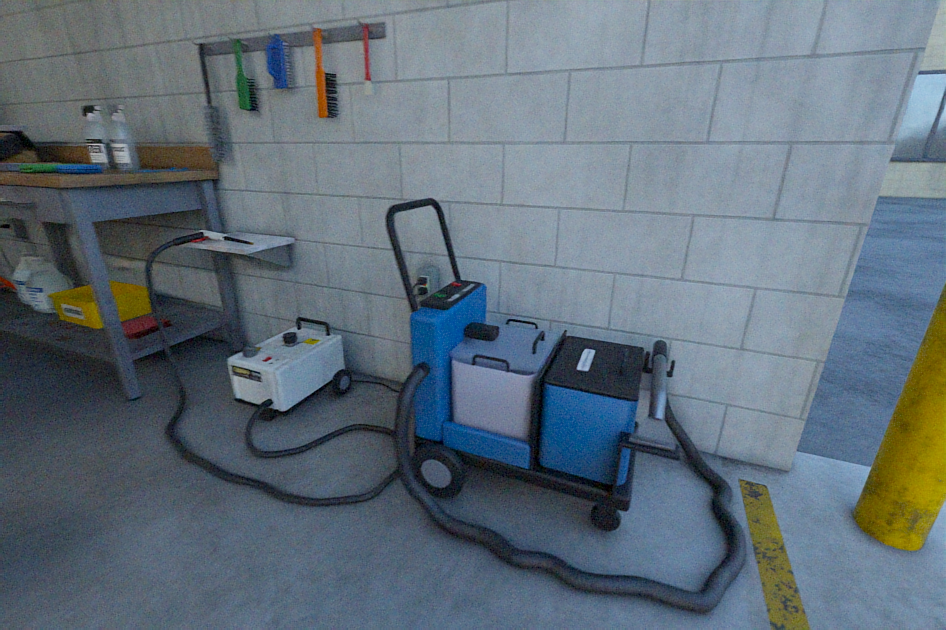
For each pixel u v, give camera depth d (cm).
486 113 144.9
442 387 125.0
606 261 145.0
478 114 146.0
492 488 135.9
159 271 240.9
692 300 138.4
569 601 102.0
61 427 164.0
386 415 172.9
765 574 108.8
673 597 99.7
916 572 109.7
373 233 177.7
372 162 167.4
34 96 234.8
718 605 101.3
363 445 155.3
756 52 113.2
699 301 137.7
